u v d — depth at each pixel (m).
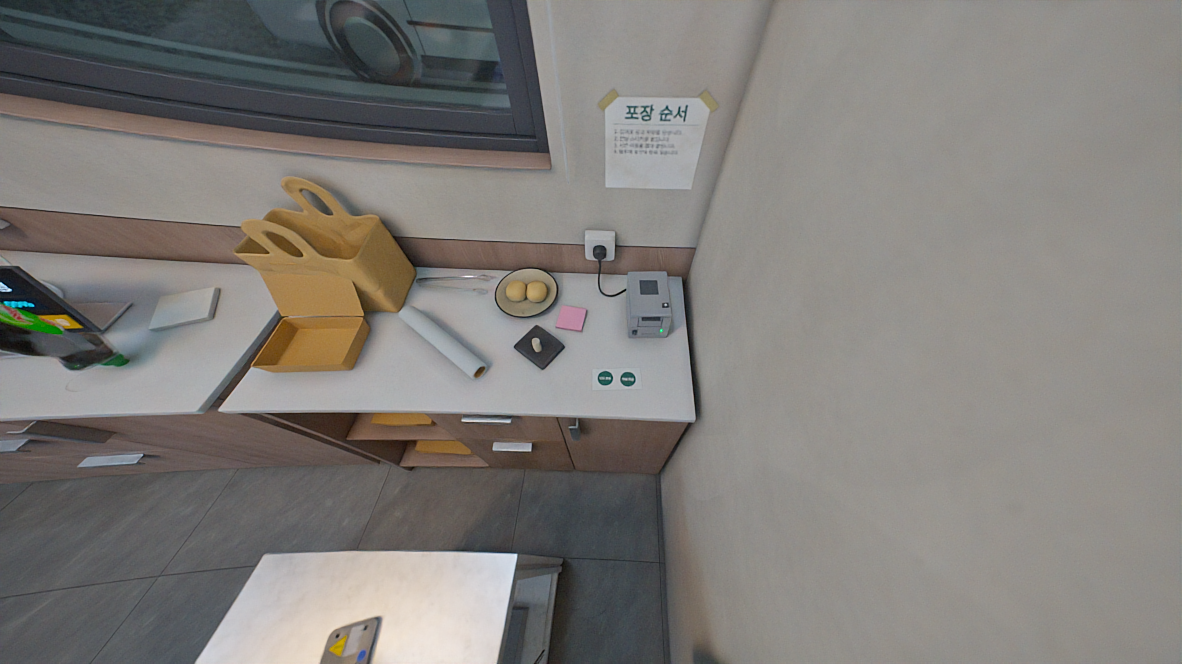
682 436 1.143
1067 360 0.205
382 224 0.965
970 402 0.247
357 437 1.243
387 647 0.652
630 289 0.955
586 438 1.129
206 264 1.180
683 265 1.097
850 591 0.360
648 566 1.451
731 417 0.684
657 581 1.427
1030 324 0.219
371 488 1.606
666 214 0.938
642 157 0.808
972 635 0.256
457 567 0.704
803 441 0.433
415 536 1.508
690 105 0.717
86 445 1.218
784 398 0.480
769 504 0.521
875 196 0.333
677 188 0.870
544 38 0.642
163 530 1.560
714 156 0.803
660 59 0.659
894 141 0.318
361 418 1.278
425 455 1.563
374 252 0.939
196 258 1.175
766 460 0.531
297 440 1.241
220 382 0.970
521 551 1.475
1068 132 0.213
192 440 1.215
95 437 1.095
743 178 0.669
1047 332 0.212
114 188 0.982
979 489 0.244
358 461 1.516
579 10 0.610
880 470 0.318
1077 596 0.208
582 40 0.641
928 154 0.286
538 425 1.034
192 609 1.430
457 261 1.123
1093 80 0.208
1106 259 0.195
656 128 0.755
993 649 0.246
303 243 0.843
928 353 0.274
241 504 1.592
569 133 0.772
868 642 0.343
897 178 0.311
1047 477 0.214
